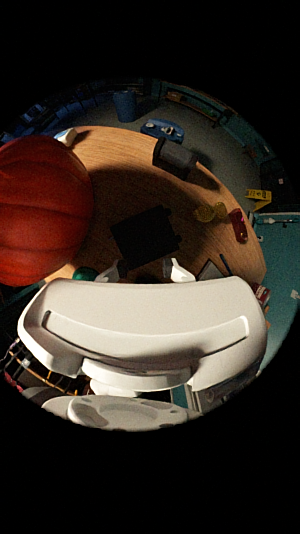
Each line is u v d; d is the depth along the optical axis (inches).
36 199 2.04
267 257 19.63
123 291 2.63
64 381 13.46
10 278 2.25
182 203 7.48
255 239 6.90
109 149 6.72
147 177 7.26
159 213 6.33
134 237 6.78
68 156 2.60
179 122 24.48
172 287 2.51
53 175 2.23
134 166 7.09
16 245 1.97
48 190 2.29
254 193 23.93
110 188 7.69
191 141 29.35
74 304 2.32
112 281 4.20
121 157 6.92
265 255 21.38
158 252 6.85
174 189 7.29
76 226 4.54
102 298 2.49
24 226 2.00
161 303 2.15
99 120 28.22
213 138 23.75
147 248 6.85
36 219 2.31
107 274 3.86
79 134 6.02
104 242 8.66
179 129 11.81
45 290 2.69
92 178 7.55
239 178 29.61
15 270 2.27
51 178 2.20
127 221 6.60
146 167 7.04
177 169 5.85
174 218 7.82
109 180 7.53
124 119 25.84
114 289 2.73
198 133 25.45
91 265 9.18
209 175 6.42
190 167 4.73
